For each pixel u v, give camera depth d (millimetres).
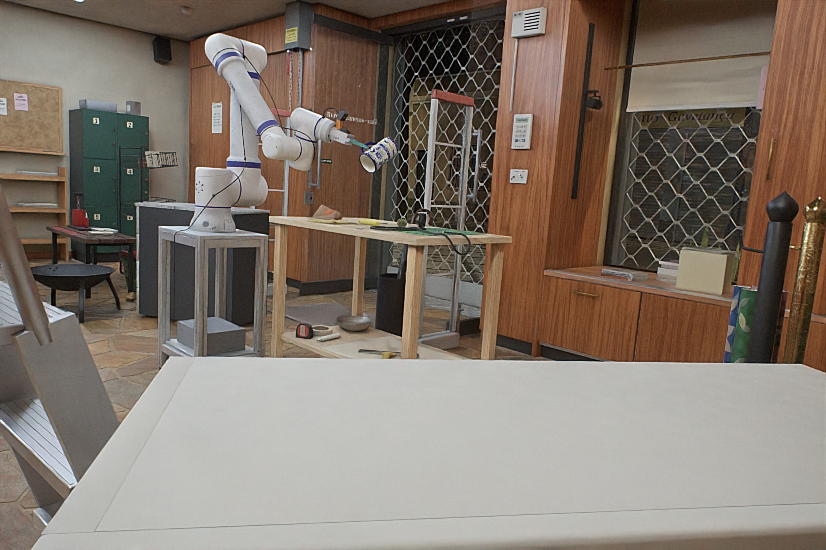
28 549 1507
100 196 5944
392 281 3138
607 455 455
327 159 5035
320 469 402
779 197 1331
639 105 3773
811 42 2555
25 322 634
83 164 5796
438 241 2106
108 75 6215
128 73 6346
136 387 2676
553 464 434
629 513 373
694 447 482
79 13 5793
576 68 3459
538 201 3539
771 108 2673
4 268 614
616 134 3897
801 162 2605
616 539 348
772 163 2683
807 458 475
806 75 2574
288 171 4923
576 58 3444
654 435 501
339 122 2577
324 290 5201
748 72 3331
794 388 662
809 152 2582
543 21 3414
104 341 3347
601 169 3830
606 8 3587
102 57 6151
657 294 3240
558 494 390
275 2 4993
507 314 3744
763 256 1361
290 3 4967
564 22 3355
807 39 2564
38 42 5748
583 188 3712
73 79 5999
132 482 369
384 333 2883
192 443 428
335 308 4607
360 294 3032
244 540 318
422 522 347
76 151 5913
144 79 6467
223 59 2615
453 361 678
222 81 6098
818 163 2561
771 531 368
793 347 1602
